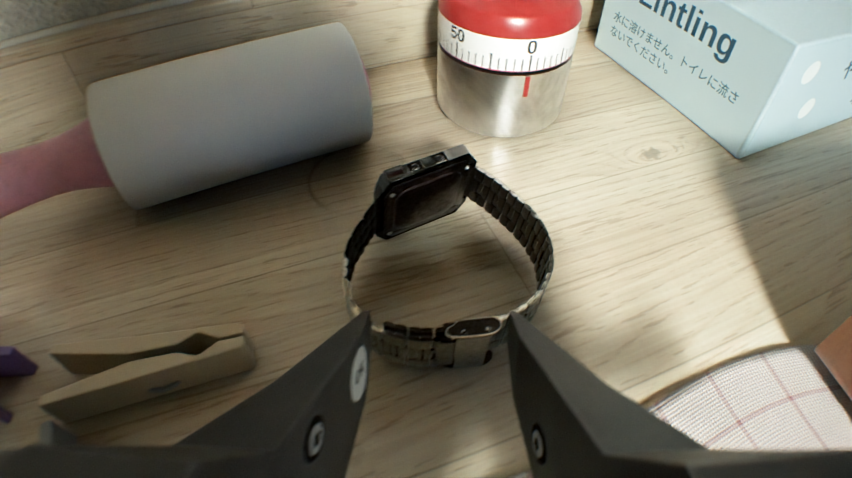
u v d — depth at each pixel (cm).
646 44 24.6
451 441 13.6
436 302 16.7
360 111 19.1
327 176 20.9
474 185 17.9
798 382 14.3
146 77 16.8
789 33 17.8
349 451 10.5
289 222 19.1
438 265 17.8
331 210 19.6
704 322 16.1
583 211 19.5
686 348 15.5
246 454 6.2
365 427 13.9
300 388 8.7
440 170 16.2
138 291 17.0
